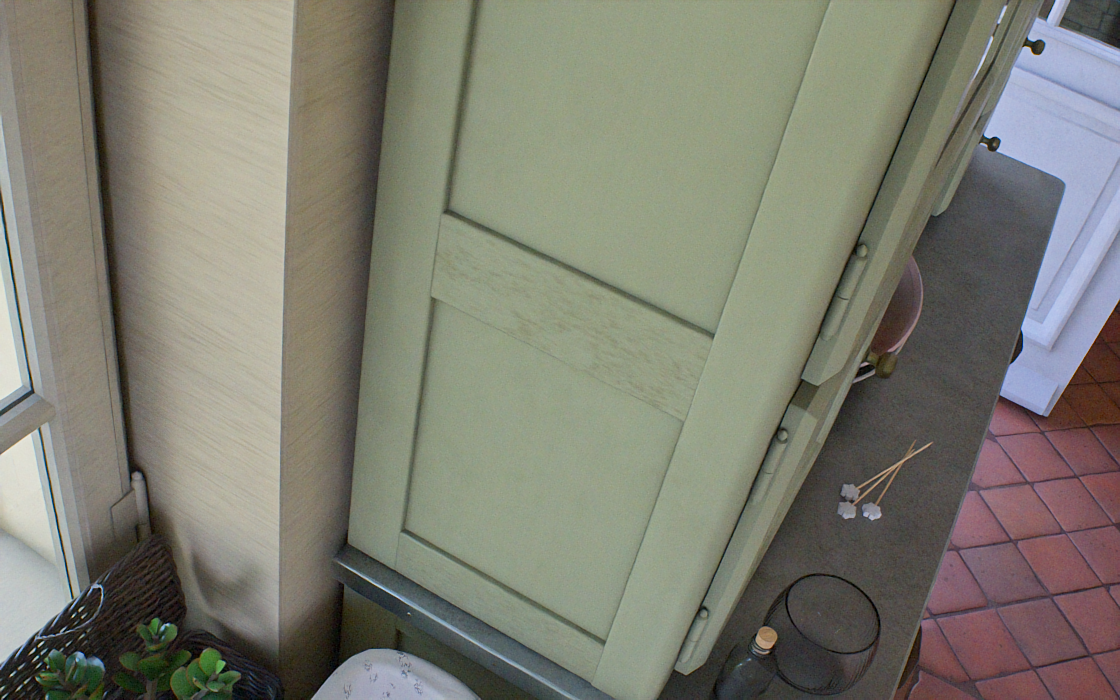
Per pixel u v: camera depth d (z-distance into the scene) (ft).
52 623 2.745
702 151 1.983
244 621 3.218
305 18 1.950
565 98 2.063
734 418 2.235
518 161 2.191
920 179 1.933
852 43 1.725
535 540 2.772
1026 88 8.387
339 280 2.509
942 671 7.372
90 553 2.974
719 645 3.115
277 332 2.430
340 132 2.229
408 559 3.044
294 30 1.961
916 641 3.832
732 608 2.867
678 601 2.601
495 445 2.659
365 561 3.119
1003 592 8.027
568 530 2.692
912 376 4.235
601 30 1.952
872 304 2.191
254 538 2.938
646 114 1.998
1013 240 5.203
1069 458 9.353
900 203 1.955
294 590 3.069
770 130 1.897
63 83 2.147
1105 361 10.601
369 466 2.907
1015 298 4.808
